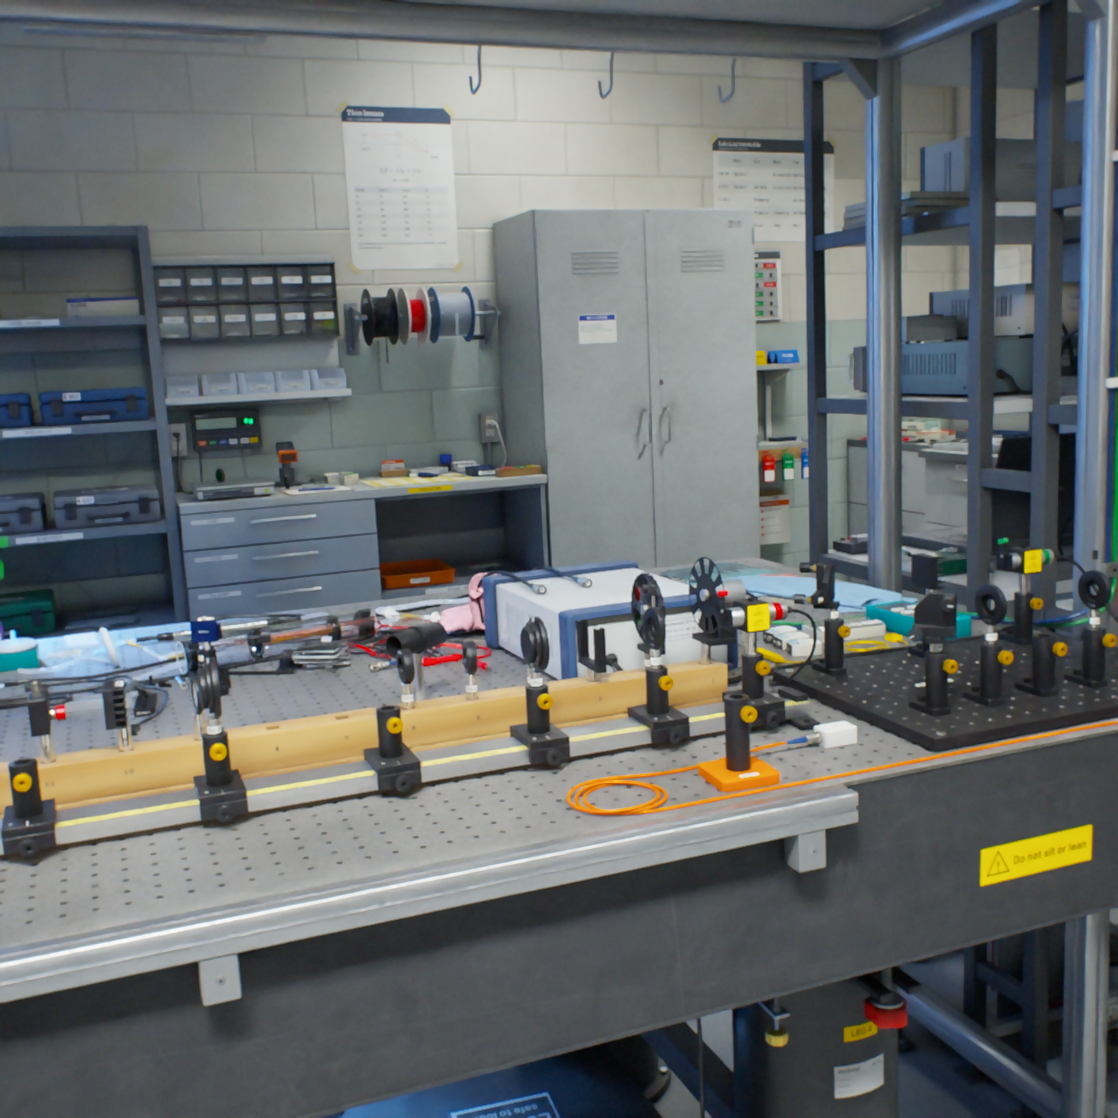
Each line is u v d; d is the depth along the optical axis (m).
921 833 1.252
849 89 5.272
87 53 4.183
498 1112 1.734
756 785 1.199
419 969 1.068
